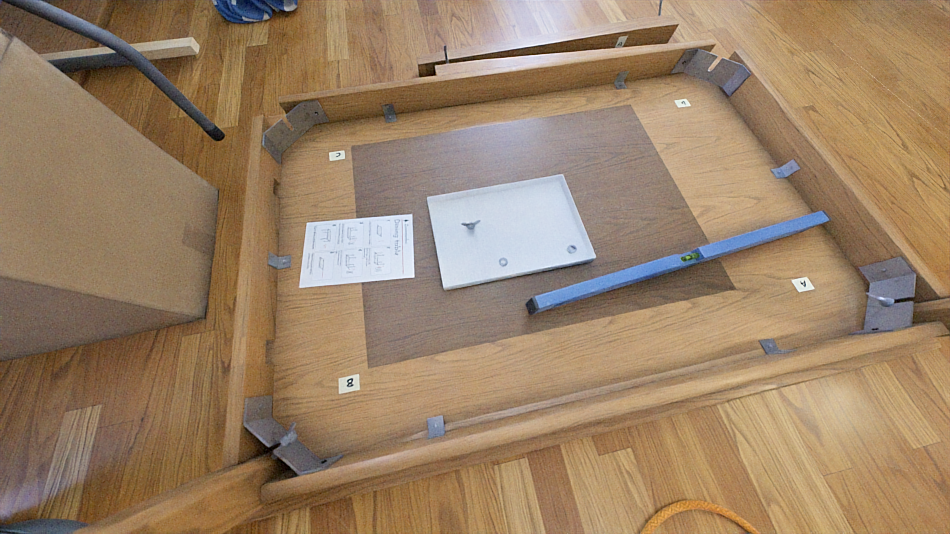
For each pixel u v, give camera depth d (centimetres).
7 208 31.3
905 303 47.7
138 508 26.2
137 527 23.7
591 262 56.0
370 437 44.7
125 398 48.3
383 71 78.5
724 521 43.1
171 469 44.7
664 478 45.0
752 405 48.9
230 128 70.4
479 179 62.9
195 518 28.1
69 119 38.5
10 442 45.8
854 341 44.3
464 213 59.5
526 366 48.8
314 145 65.9
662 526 42.8
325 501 41.7
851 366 49.4
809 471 45.5
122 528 23.0
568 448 46.3
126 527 23.2
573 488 44.4
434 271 54.9
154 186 48.6
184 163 66.4
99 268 38.5
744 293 54.0
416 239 57.4
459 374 48.2
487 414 46.1
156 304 44.9
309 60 79.8
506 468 45.2
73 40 78.4
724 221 59.7
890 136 71.7
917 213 63.5
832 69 80.7
